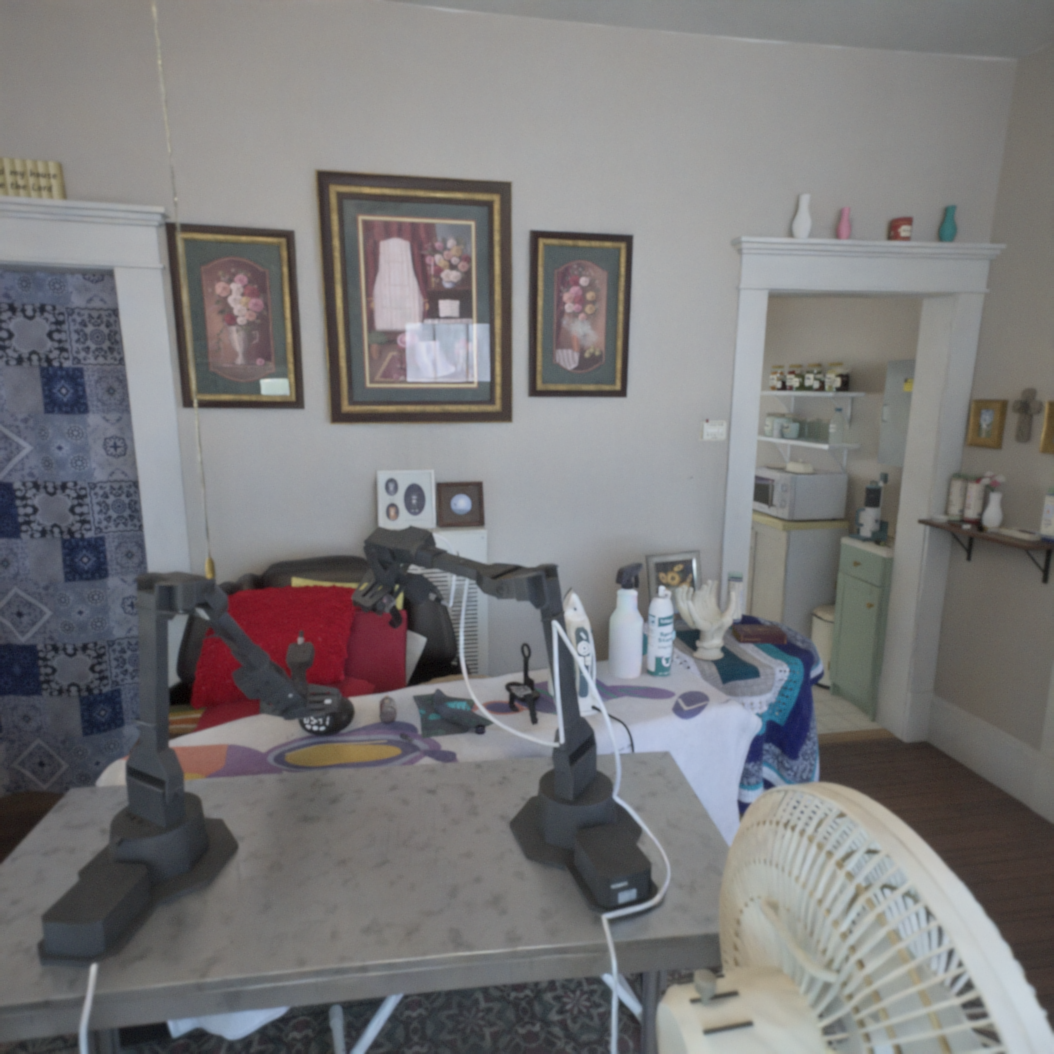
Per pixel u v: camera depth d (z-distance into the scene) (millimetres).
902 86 2838
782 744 2433
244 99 2401
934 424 3180
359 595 1364
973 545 3162
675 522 3006
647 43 2619
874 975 697
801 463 4133
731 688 2343
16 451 2653
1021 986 577
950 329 3085
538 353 2724
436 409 2686
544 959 965
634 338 2818
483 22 2499
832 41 2719
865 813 710
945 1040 576
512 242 2656
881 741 3442
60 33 2275
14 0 2239
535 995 2010
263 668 1233
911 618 3357
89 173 2356
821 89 2777
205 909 1029
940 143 2914
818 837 721
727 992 702
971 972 579
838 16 2541
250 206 2463
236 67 2380
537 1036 1889
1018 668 2974
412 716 1694
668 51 2638
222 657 1882
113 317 2652
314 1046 1865
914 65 2832
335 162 2489
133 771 1123
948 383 3111
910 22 2595
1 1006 886
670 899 1046
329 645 1916
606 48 2594
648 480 2945
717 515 3038
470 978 958
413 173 2544
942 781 3109
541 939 971
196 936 981
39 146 2318
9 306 2586
